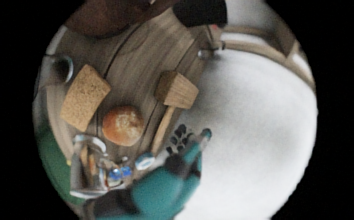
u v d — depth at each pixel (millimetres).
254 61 111
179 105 167
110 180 132
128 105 130
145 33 70
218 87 223
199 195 146
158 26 71
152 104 176
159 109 200
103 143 102
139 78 120
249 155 104
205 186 154
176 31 99
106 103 91
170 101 139
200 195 143
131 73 103
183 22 80
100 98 64
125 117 98
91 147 61
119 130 86
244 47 114
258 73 108
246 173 85
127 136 96
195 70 225
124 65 86
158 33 83
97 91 56
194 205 126
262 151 75
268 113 85
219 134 193
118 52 64
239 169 109
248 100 143
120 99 111
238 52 158
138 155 226
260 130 100
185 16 58
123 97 114
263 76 94
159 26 72
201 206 106
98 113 83
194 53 177
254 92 127
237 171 110
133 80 113
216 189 123
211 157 188
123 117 96
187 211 117
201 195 141
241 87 162
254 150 98
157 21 61
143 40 78
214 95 230
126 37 55
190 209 119
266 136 79
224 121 192
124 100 118
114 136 82
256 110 120
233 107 178
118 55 67
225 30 166
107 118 81
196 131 251
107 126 77
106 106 93
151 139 238
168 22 72
